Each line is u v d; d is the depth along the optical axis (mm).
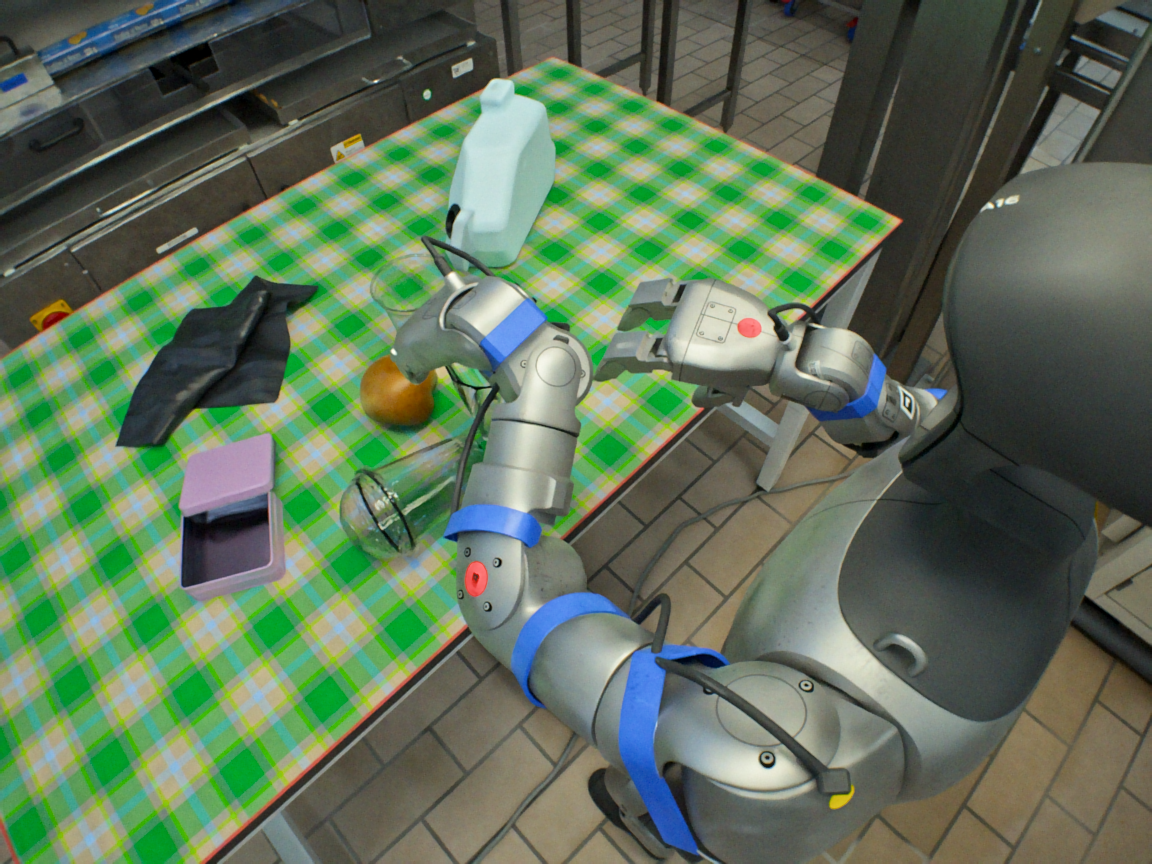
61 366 810
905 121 1232
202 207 1248
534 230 932
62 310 1144
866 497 336
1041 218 170
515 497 389
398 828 1193
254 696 571
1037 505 248
